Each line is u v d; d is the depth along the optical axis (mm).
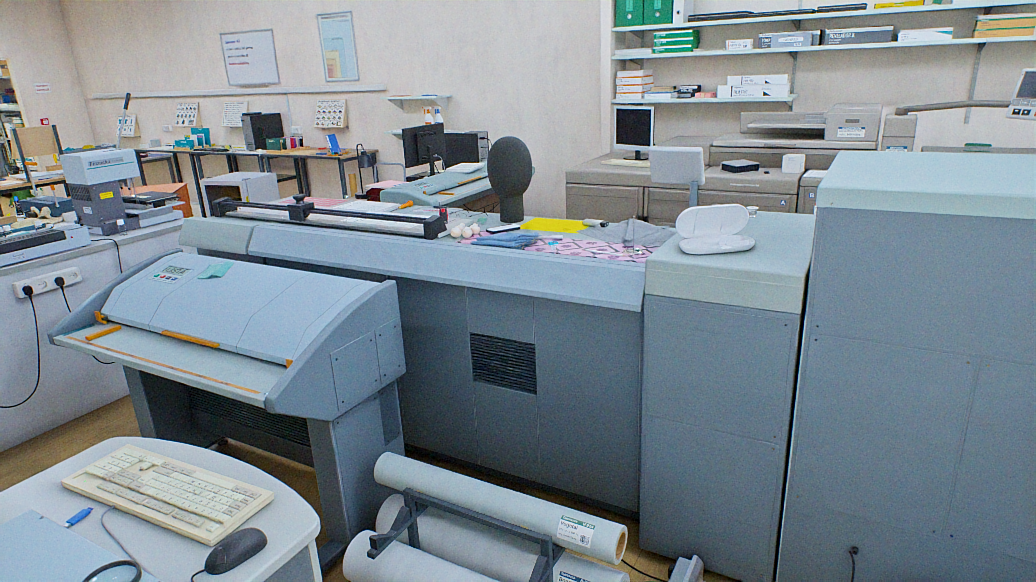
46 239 3356
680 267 1970
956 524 1805
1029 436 1651
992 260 1573
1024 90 3576
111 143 9617
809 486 1982
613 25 5217
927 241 1628
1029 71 3557
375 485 2496
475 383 2701
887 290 1707
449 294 2621
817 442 1927
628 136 4979
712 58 5207
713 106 5316
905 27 4532
